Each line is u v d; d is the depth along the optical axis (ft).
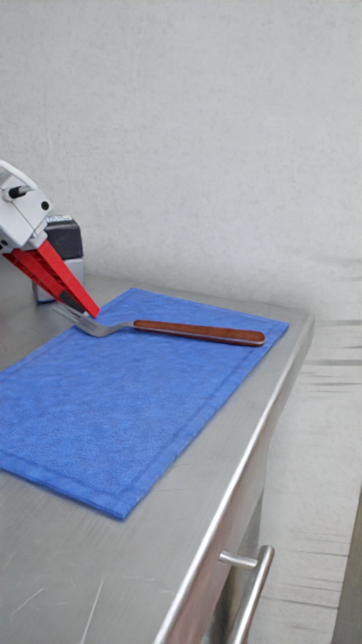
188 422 1.604
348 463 2.498
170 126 2.206
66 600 1.134
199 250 2.357
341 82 1.957
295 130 2.063
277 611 2.958
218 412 1.670
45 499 1.364
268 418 1.674
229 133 2.143
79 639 1.064
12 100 2.380
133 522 1.309
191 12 2.029
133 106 2.224
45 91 2.318
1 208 1.680
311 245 2.199
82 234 2.507
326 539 2.687
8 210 1.694
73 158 2.387
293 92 2.018
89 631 1.078
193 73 2.105
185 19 2.044
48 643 1.056
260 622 3.027
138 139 2.266
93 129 2.312
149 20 2.086
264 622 3.017
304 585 2.834
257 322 2.117
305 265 2.235
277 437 2.567
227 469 1.466
